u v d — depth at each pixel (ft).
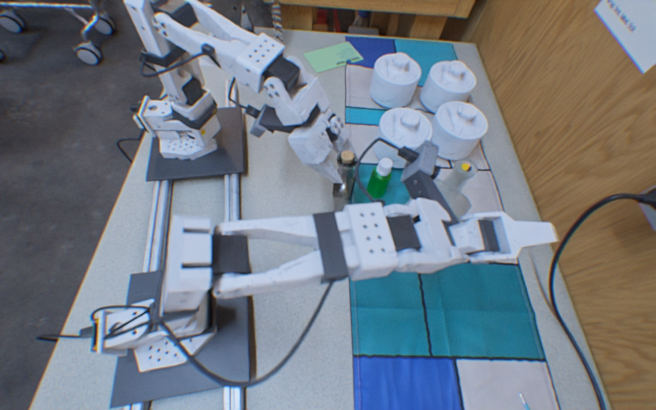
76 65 5.714
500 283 1.564
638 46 1.287
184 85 1.369
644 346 1.215
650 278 1.205
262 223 0.746
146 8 1.020
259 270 1.516
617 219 1.346
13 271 3.799
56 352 1.284
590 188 1.484
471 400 1.297
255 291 0.703
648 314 1.206
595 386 1.344
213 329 1.089
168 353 1.192
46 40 6.009
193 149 1.693
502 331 1.446
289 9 2.692
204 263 0.635
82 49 5.463
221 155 1.746
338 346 1.369
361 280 1.523
